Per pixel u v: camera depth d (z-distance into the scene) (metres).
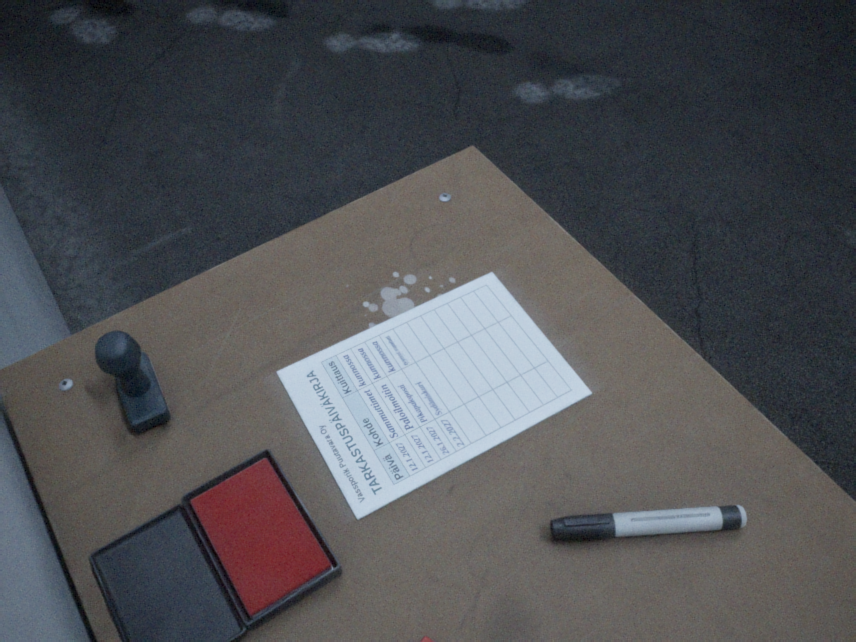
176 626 0.514
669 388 0.622
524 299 0.680
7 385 0.636
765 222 1.962
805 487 0.568
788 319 1.777
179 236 1.971
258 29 2.527
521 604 0.522
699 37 2.455
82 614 0.561
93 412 0.619
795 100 2.256
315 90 2.323
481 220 0.738
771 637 0.505
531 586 0.529
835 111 2.224
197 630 0.512
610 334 0.655
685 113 2.227
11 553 0.474
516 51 2.424
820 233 1.936
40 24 2.580
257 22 2.552
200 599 0.525
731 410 0.609
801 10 2.542
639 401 0.615
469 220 0.738
